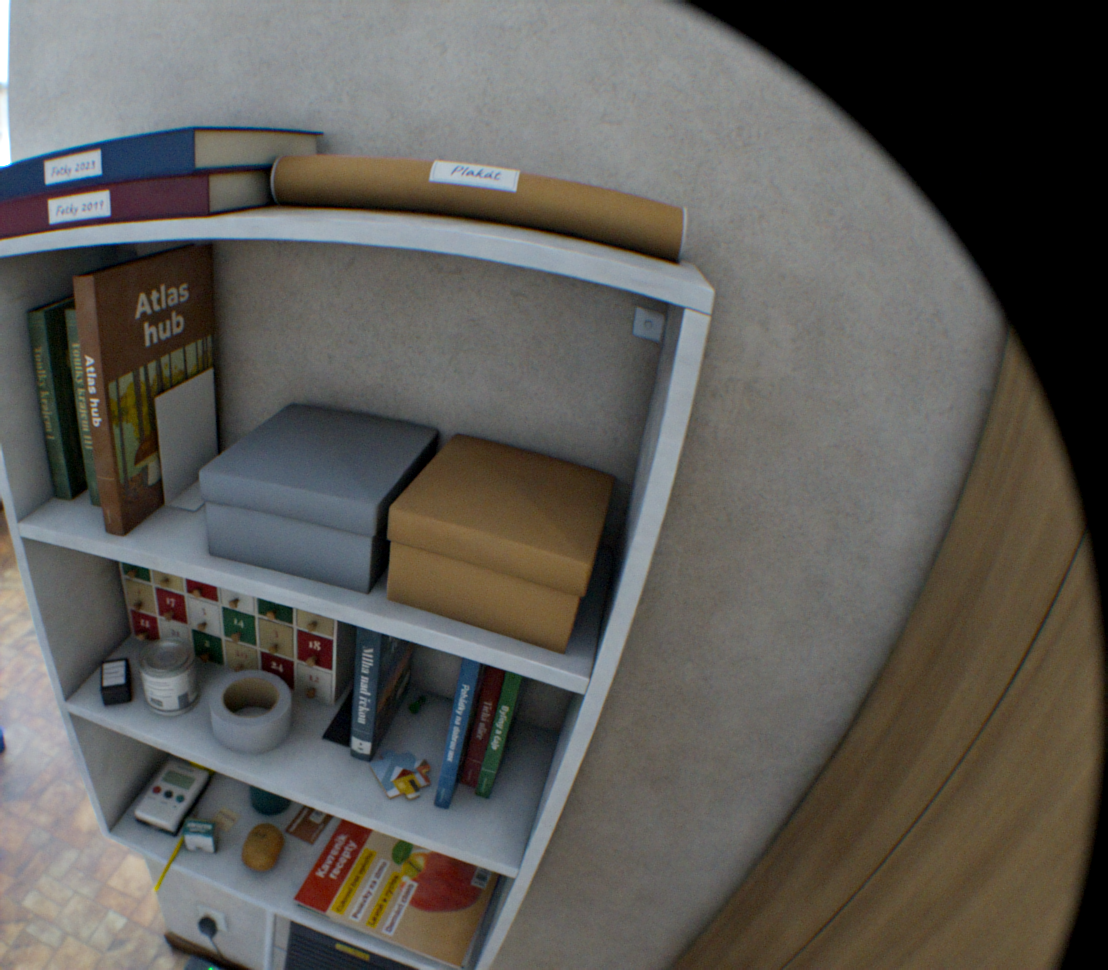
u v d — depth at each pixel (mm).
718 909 984
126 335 593
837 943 535
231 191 460
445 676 933
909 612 571
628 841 978
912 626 543
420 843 796
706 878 955
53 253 616
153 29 479
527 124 457
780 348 492
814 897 632
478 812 814
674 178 434
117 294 556
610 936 1139
